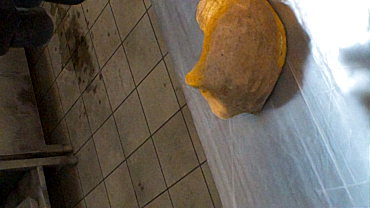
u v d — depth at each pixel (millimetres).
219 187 287
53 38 2459
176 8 318
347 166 221
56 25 2430
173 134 1696
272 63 243
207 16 254
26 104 2270
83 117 2216
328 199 229
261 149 261
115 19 1992
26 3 184
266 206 259
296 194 243
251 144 267
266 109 258
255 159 265
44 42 203
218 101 251
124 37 1940
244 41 234
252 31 235
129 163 1918
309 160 237
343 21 222
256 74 238
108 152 2044
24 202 2158
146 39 1820
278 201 252
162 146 1747
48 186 2518
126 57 1929
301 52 240
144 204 1838
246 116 269
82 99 2223
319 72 232
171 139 1705
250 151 267
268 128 257
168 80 1716
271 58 242
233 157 278
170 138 1709
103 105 2074
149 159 1811
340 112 224
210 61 239
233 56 234
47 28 200
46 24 199
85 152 2203
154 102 1783
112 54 2013
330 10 227
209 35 243
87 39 2180
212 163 292
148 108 1813
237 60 234
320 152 232
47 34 200
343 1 222
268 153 257
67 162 2222
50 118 2495
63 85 2375
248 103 246
